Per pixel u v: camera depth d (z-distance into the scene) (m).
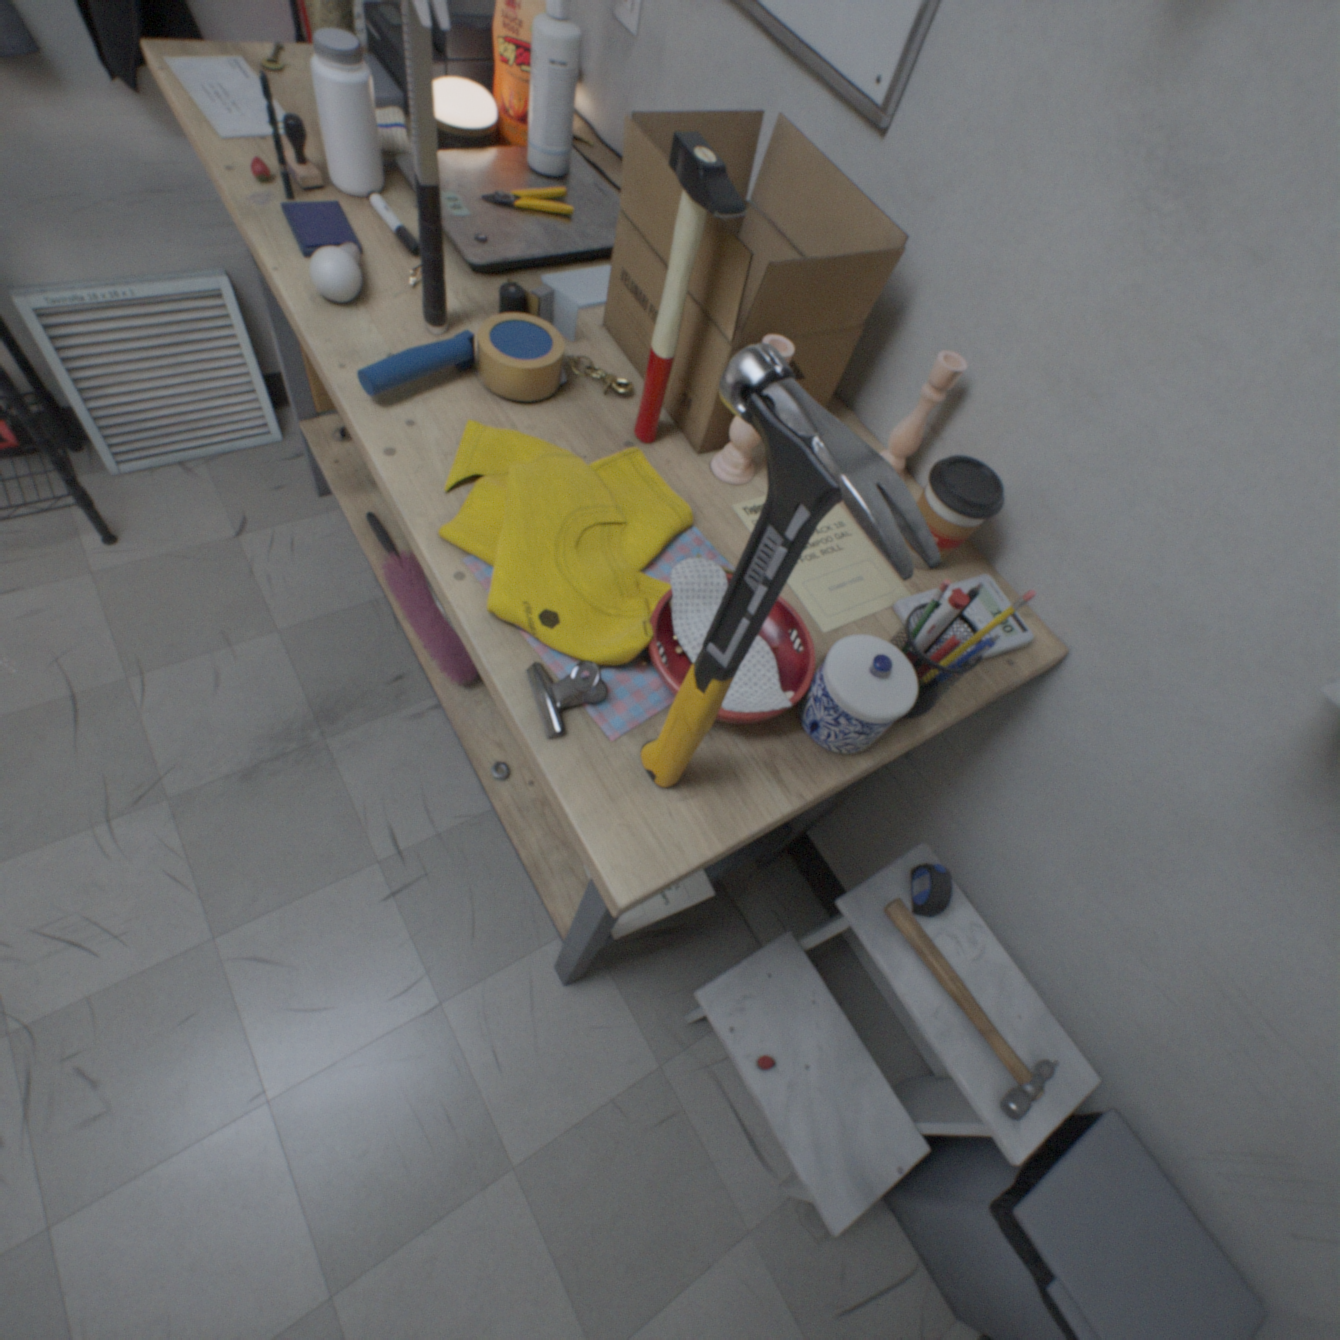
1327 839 0.728
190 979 1.285
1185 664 0.779
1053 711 0.939
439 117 1.099
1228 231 0.622
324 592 1.736
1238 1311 0.952
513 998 1.381
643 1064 1.371
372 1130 1.232
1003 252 0.782
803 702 0.734
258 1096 1.222
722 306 0.773
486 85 1.174
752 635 0.470
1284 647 0.697
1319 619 0.667
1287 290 0.605
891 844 1.334
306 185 1.015
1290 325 0.611
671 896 1.293
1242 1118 0.927
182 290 1.614
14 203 1.398
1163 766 0.841
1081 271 0.725
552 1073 1.332
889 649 0.703
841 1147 1.145
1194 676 0.776
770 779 0.706
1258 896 0.805
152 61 1.100
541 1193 1.238
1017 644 0.845
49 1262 1.075
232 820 1.434
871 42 0.809
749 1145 1.341
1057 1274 0.930
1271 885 0.789
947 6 0.742
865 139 0.868
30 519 1.668
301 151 1.002
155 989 1.267
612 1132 1.305
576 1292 1.182
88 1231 1.100
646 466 0.877
